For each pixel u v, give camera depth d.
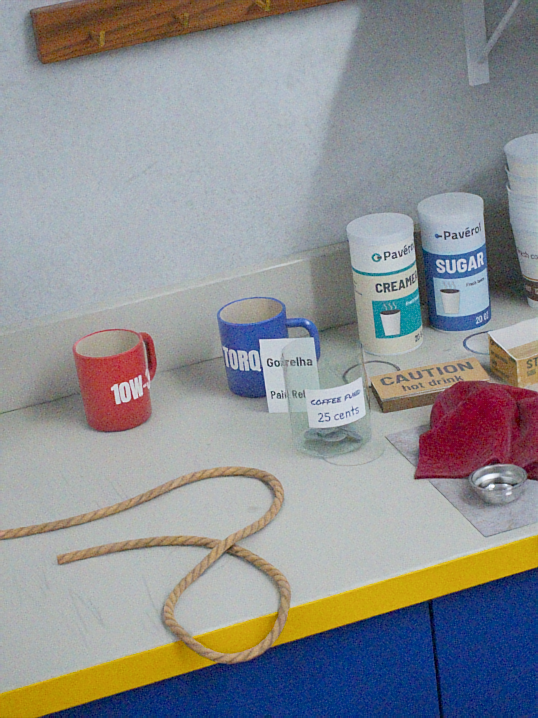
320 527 2.038
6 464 2.252
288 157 2.406
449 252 2.379
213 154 2.372
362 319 2.388
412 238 2.356
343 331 2.471
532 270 2.433
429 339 2.420
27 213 2.320
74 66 2.276
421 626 1.998
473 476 2.051
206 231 2.404
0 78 2.252
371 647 1.987
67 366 2.378
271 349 2.255
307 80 2.379
